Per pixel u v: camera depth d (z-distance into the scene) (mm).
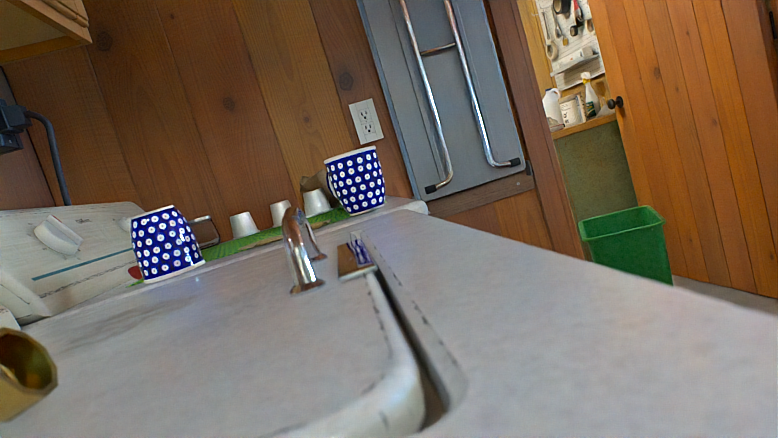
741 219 2128
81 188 1378
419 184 1453
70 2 1058
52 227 826
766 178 1944
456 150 1462
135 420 158
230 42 1406
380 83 1474
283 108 1439
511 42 1502
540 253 223
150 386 190
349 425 118
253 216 1449
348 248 368
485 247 271
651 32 2292
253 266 495
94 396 200
